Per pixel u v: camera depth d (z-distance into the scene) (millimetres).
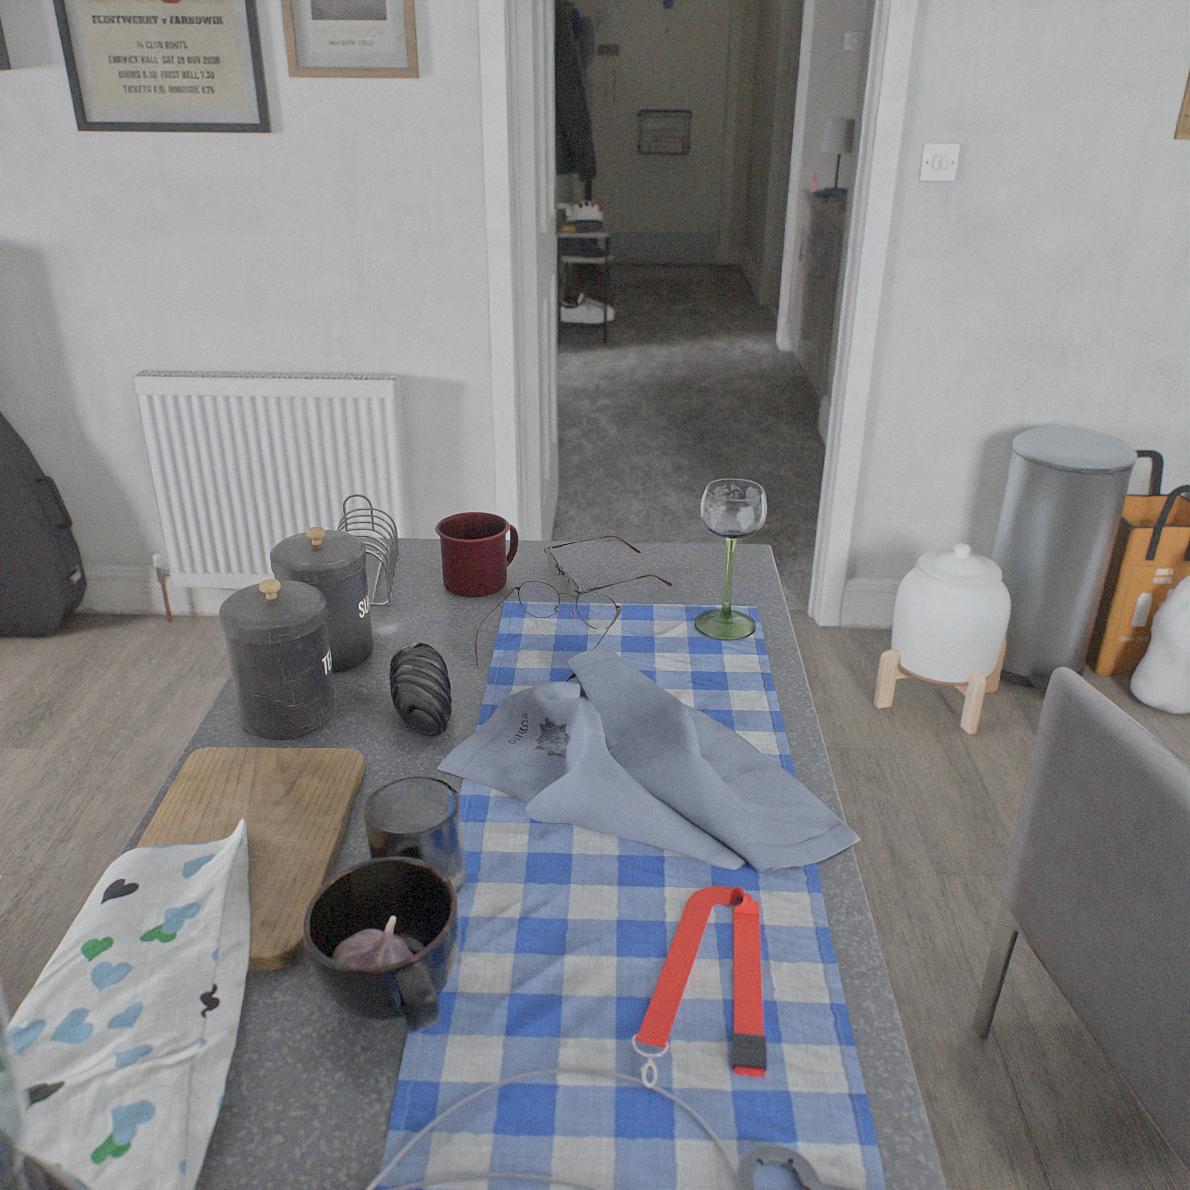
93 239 2749
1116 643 2905
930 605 2617
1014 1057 1848
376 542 1482
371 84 2567
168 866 882
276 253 2751
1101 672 2947
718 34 7398
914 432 2919
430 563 1425
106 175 2677
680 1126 695
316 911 769
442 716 1054
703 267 7940
